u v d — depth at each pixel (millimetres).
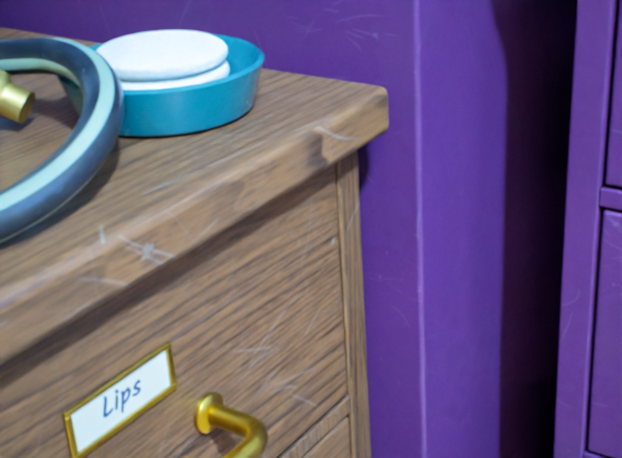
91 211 387
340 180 508
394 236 561
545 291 728
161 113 442
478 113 578
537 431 776
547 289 730
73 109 491
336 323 533
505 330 681
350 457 577
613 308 565
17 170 425
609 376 584
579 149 537
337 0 520
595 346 581
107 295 371
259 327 476
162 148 441
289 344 500
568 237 561
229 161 425
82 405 388
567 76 676
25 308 341
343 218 518
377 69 524
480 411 674
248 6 551
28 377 365
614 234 546
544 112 657
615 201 539
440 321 594
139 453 424
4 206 352
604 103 521
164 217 388
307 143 455
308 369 520
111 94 406
